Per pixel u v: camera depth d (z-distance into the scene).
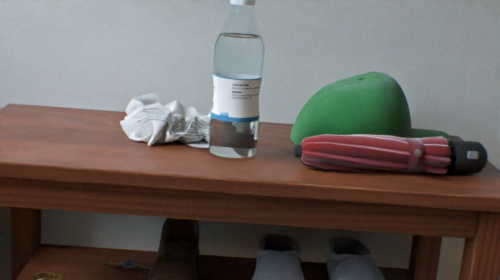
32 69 1.103
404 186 0.825
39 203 0.836
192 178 0.803
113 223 1.166
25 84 1.109
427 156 0.865
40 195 0.834
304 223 0.845
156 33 1.091
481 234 0.843
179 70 1.105
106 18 1.085
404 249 1.181
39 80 1.108
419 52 1.101
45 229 1.167
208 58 1.101
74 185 0.831
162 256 0.980
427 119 1.127
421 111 1.124
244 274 1.075
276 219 0.843
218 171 0.826
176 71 1.106
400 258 1.184
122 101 1.117
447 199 0.811
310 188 0.807
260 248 1.053
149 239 1.173
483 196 0.812
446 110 1.124
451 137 1.096
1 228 1.166
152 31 1.091
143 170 0.807
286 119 1.126
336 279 0.985
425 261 1.102
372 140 0.859
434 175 0.880
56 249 1.111
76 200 0.836
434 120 1.128
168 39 1.094
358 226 0.846
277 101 1.118
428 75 1.110
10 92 1.112
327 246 1.095
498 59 1.105
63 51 1.097
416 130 1.027
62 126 0.977
